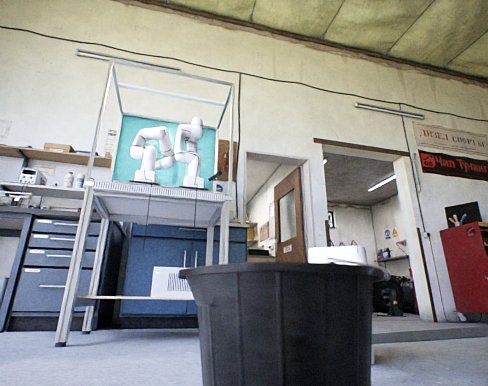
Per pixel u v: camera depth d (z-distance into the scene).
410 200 4.043
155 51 3.772
